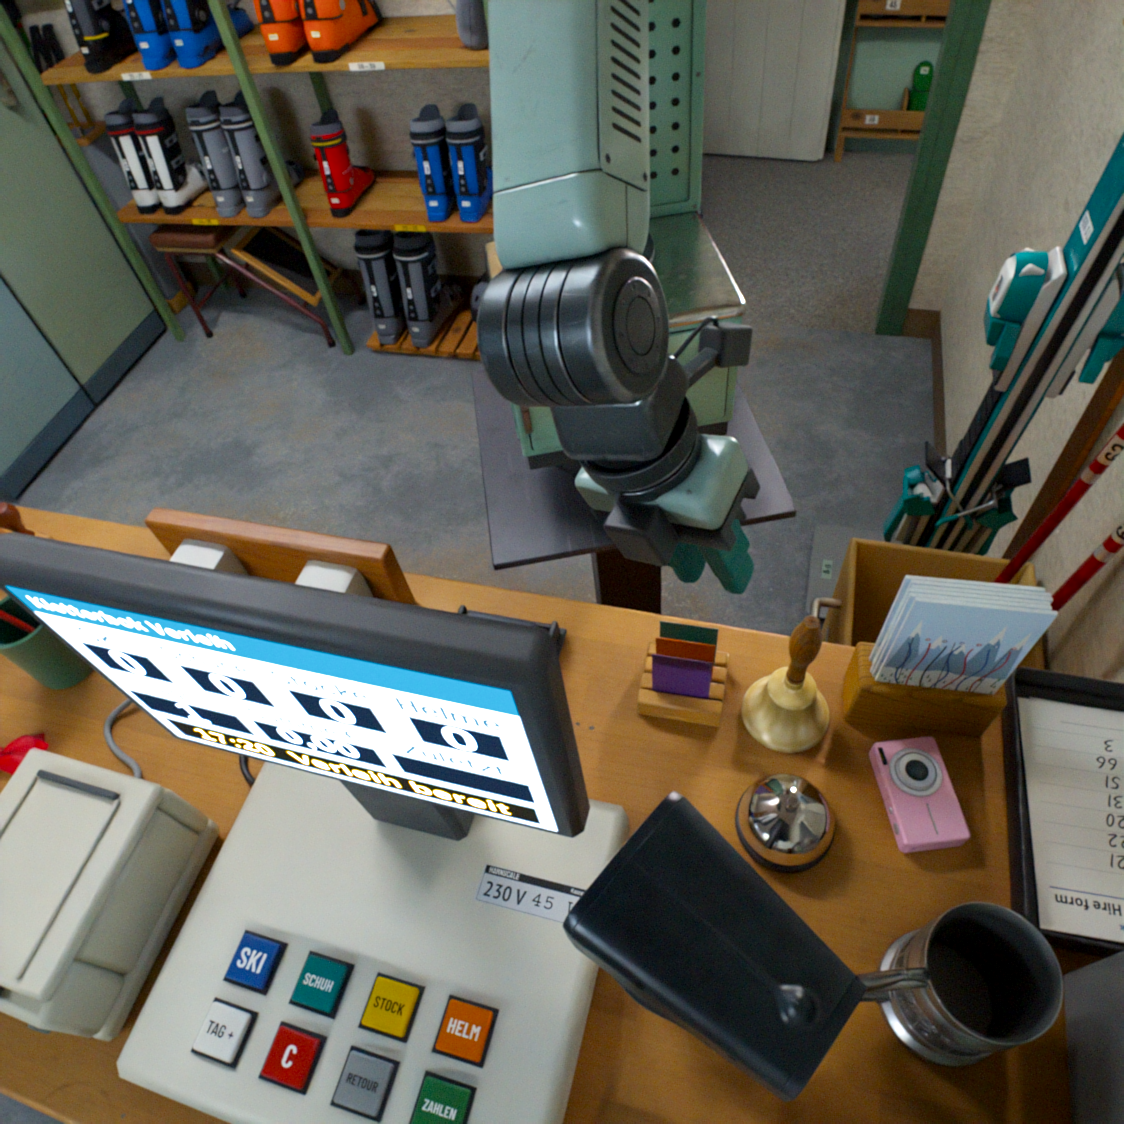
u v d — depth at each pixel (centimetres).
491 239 261.4
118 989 60.2
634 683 76.8
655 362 37.2
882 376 238.6
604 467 42.8
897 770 66.1
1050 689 70.9
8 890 57.7
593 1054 57.9
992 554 149.8
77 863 58.5
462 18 176.9
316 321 268.5
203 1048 55.1
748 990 38.3
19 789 62.9
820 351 248.6
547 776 40.7
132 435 258.9
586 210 33.0
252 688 41.8
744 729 72.7
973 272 200.2
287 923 60.9
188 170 244.9
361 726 41.9
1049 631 115.3
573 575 204.1
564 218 33.5
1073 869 61.4
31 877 58.2
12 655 76.7
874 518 205.5
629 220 35.1
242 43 210.7
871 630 144.6
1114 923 58.7
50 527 99.0
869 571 131.3
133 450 254.1
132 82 246.3
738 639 78.6
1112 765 66.1
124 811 60.8
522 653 32.4
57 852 59.2
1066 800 64.8
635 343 35.2
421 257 241.3
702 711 71.5
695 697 72.5
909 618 57.9
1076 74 136.0
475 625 33.5
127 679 47.2
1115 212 82.3
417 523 220.9
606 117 32.8
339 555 77.9
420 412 249.9
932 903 61.8
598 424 40.1
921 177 208.0
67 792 62.3
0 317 227.6
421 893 61.3
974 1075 54.4
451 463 234.2
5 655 76.9
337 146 219.2
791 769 69.9
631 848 42.0
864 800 67.5
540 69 32.8
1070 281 90.3
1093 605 101.5
